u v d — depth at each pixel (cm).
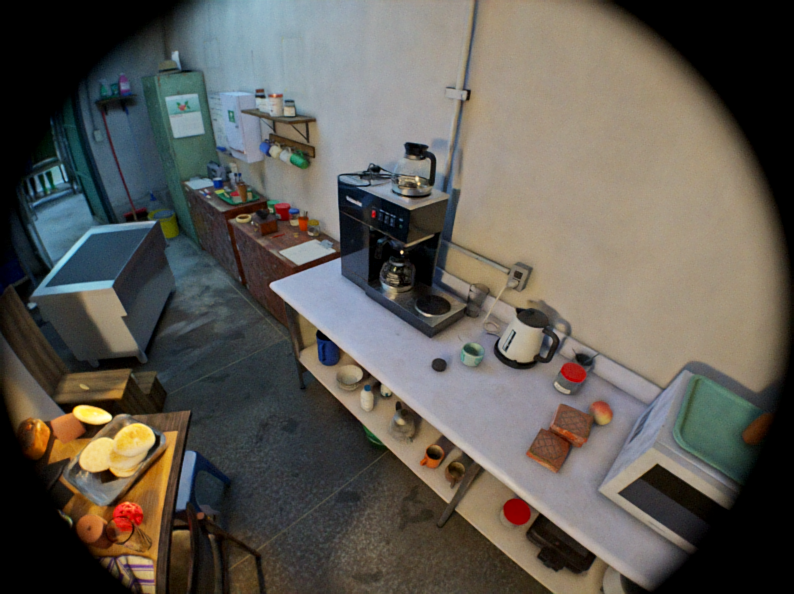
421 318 142.8
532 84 103.7
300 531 156.7
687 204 88.2
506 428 111.6
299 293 163.8
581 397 123.4
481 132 124.7
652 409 102.8
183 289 303.8
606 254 112.1
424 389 122.7
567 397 123.2
